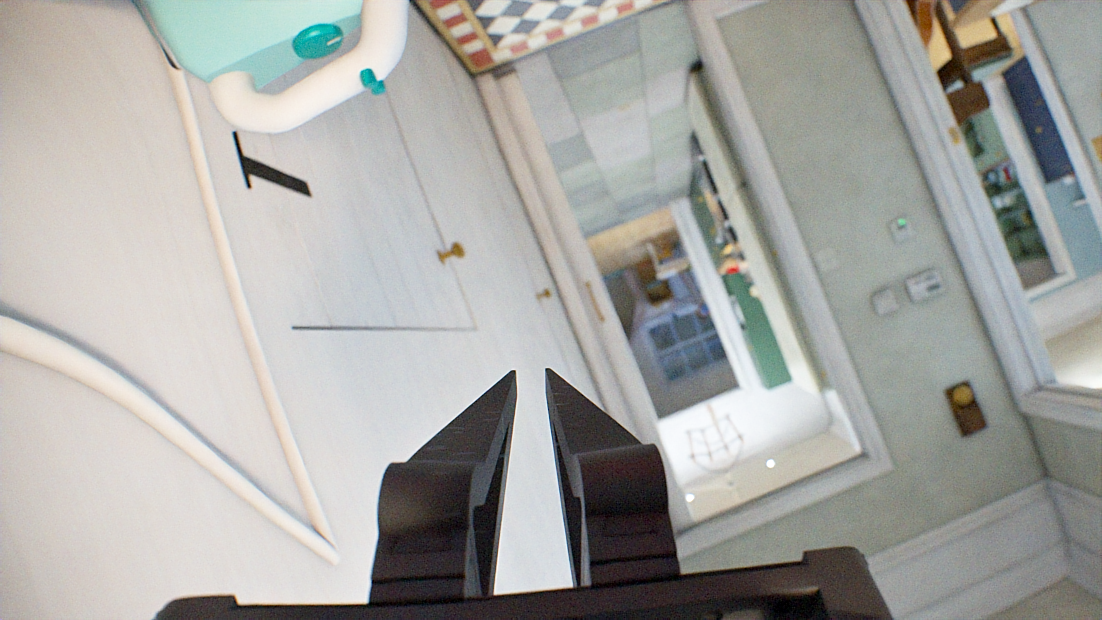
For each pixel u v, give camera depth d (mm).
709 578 143
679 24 3046
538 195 2772
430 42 2157
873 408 2819
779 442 7131
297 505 597
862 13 2821
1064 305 7317
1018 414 2843
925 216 2847
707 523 2811
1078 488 2601
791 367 4042
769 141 2827
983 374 2841
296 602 533
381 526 143
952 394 2821
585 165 4607
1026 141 7342
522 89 2842
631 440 178
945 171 2775
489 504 188
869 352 2824
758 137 2804
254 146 763
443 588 134
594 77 3247
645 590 139
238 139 711
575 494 166
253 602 478
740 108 2805
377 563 137
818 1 2850
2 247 405
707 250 7173
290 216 804
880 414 2819
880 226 2838
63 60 508
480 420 185
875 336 2826
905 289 2836
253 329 616
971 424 2783
